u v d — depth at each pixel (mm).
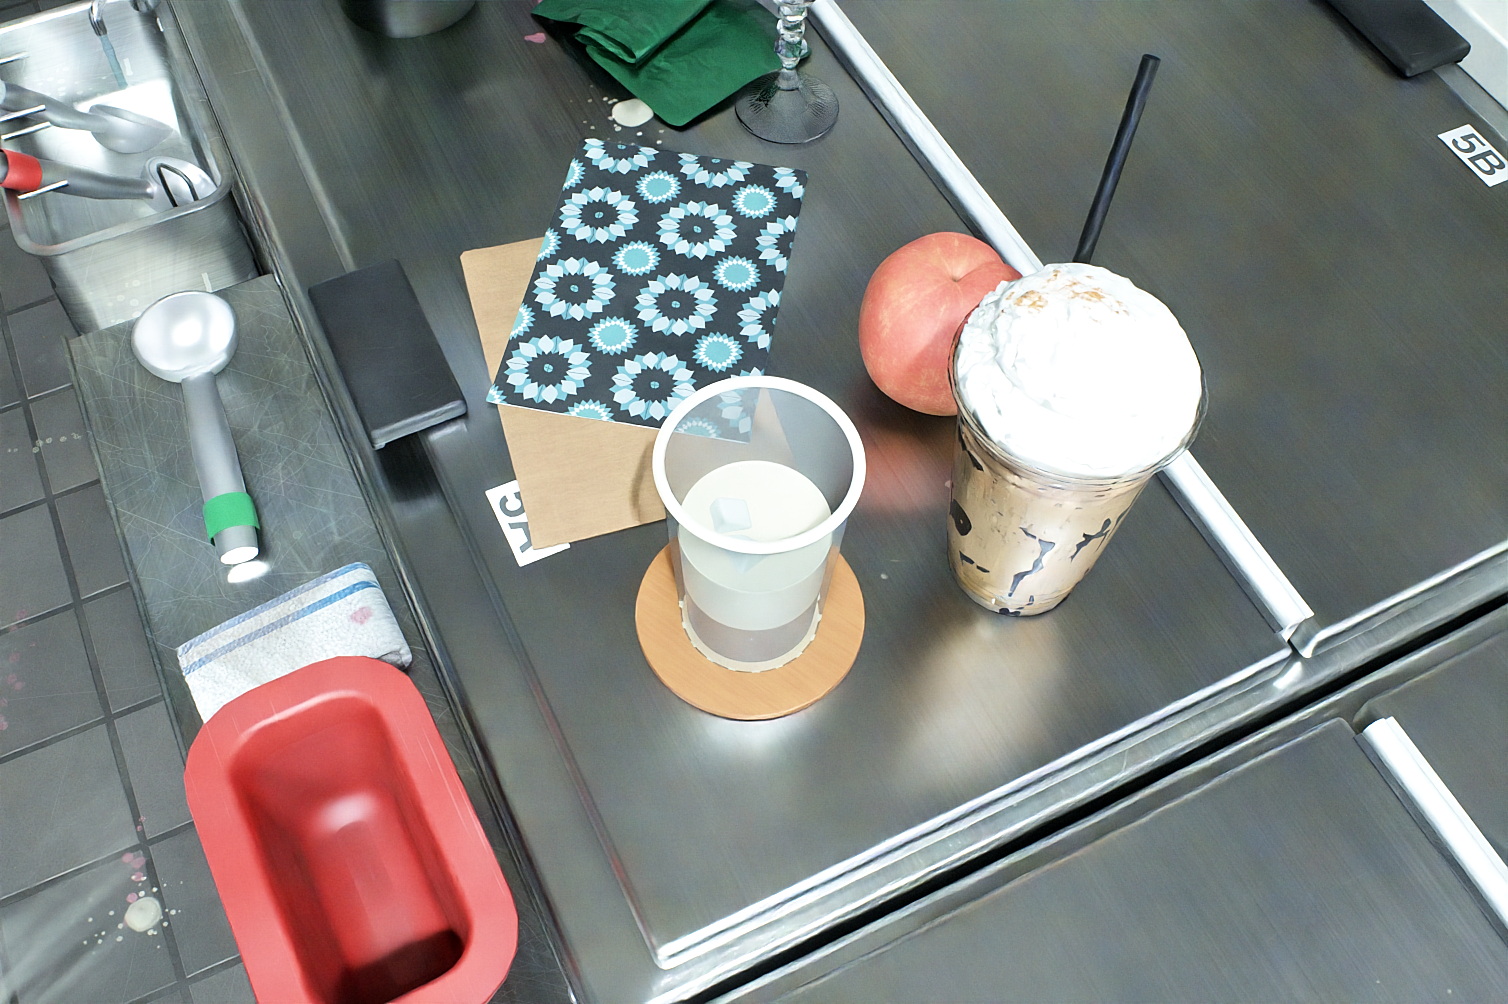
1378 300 744
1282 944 561
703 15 844
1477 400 710
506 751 626
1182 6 868
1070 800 621
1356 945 561
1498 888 568
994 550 588
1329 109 822
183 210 873
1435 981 554
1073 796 622
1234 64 840
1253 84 831
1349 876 577
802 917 590
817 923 589
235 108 838
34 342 1843
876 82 815
